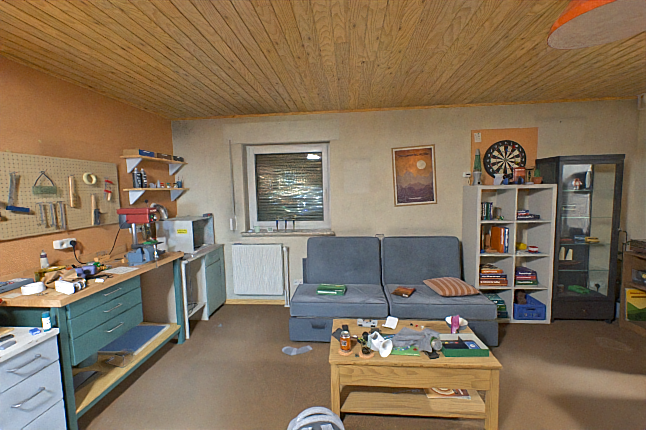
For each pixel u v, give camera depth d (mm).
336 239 3224
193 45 1775
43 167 2022
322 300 2650
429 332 1990
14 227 1841
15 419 1342
